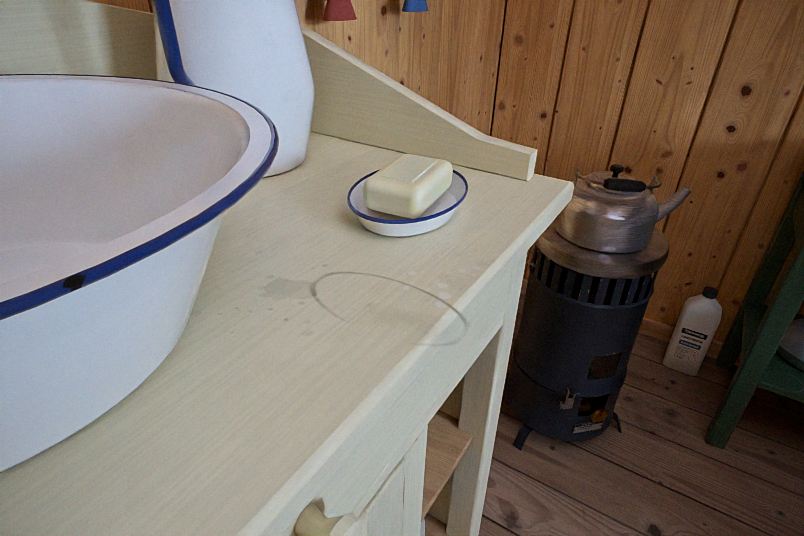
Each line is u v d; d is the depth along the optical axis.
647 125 1.312
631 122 1.329
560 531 1.013
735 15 1.134
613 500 1.075
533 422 1.160
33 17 0.459
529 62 1.401
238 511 0.206
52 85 0.372
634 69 1.274
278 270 0.364
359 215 0.400
